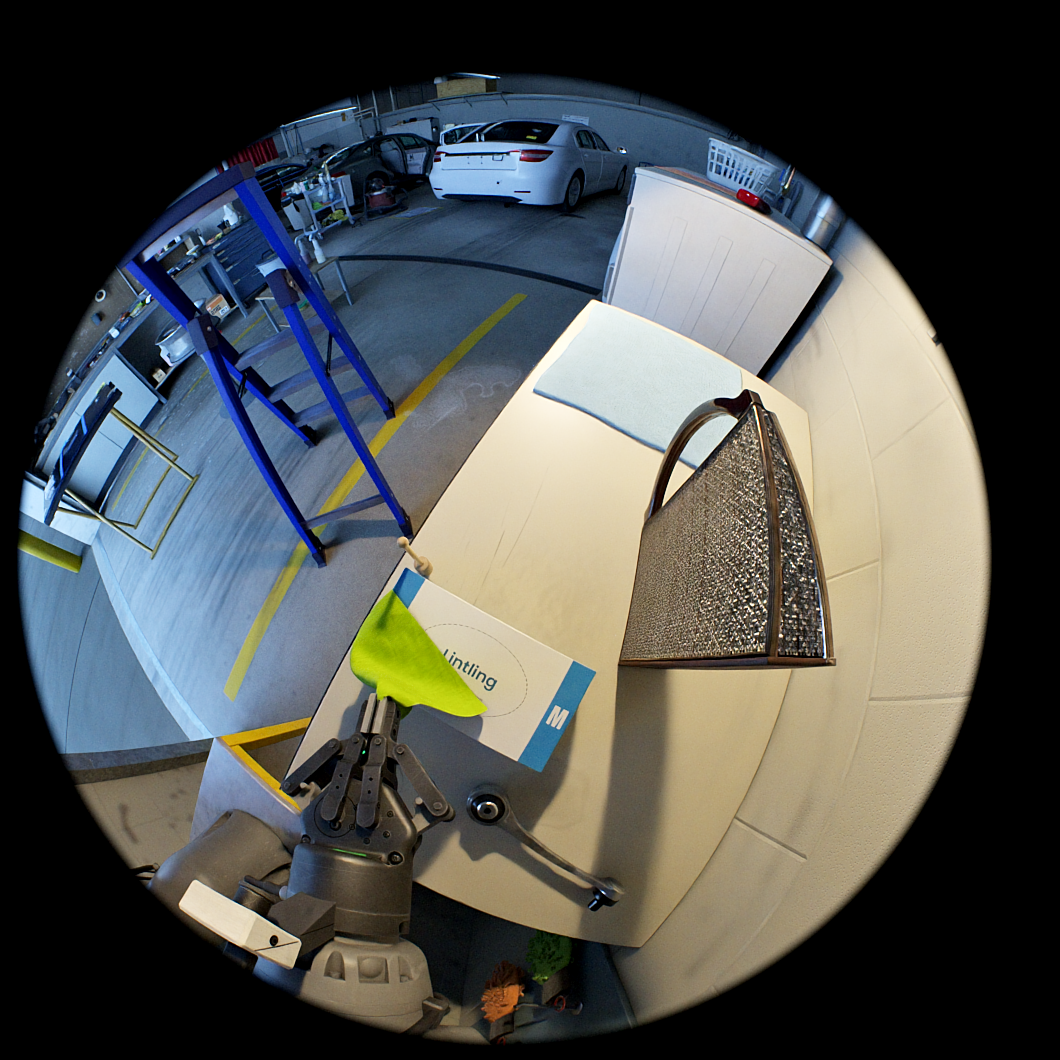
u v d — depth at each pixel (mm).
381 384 1649
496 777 345
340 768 172
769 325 635
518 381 1630
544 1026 164
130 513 1465
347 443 1523
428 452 1490
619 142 3461
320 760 180
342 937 76
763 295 566
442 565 427
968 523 110
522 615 406
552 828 322
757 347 728
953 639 111
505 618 406
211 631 1224
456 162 1945
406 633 335
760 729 347
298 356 1801
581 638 397
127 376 1286
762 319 635
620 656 386
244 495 1451
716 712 360
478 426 1533
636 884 285
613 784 339
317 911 77
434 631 337
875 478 297
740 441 209
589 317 589
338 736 357
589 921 267
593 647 393
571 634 399
